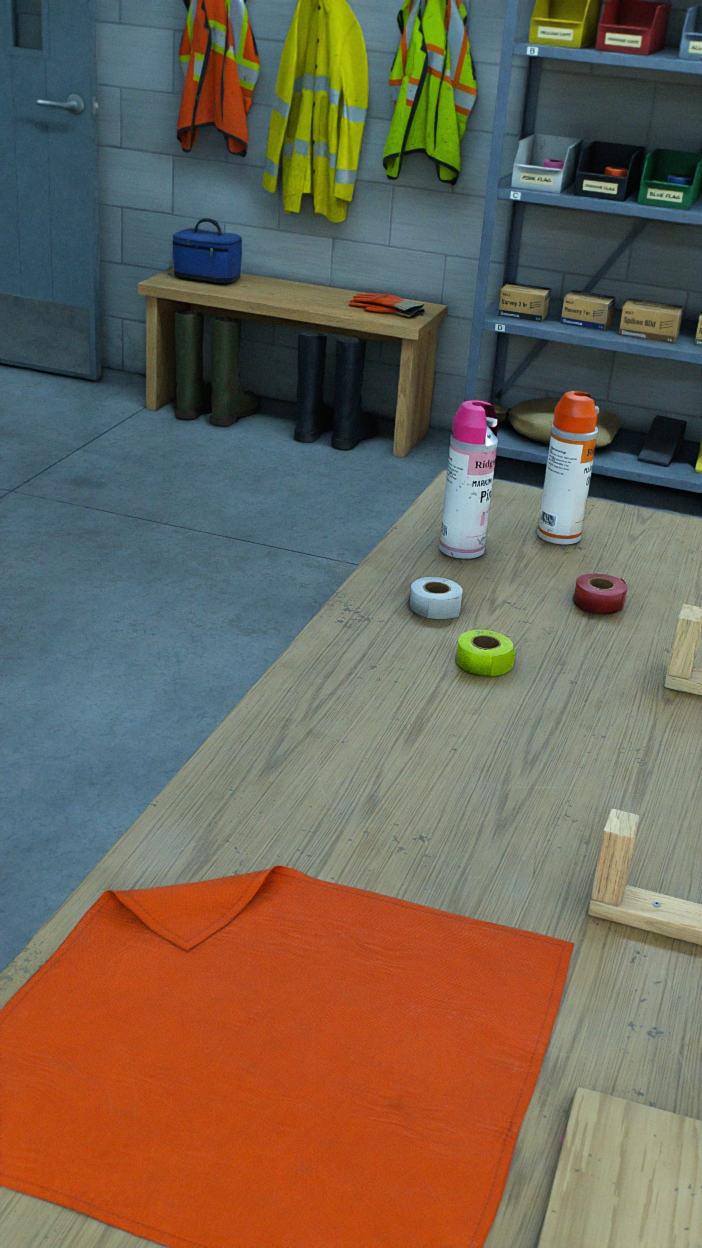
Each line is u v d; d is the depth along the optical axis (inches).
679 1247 39.93
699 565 82.53
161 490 172.64
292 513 169.03
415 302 184.11
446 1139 43.41
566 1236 40.01
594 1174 42.02
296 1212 40.67
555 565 81.22
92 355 204.74
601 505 89.72
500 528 85.43
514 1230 40.64
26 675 131.50
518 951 51.34
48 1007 47.29
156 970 49.21
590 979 50.30
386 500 174.50
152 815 57.27
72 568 152.01
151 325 192.34
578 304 173.09
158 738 123.47
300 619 145.02
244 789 59.32
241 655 137.54
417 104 176.76
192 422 194.59
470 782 60.90
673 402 186.11
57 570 151.35
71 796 114.97
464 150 181.58
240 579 152.32
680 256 178.04
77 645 137.16
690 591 79.32
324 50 179.33
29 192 197.18
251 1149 42.58
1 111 193.45
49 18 185.55
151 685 131.38
